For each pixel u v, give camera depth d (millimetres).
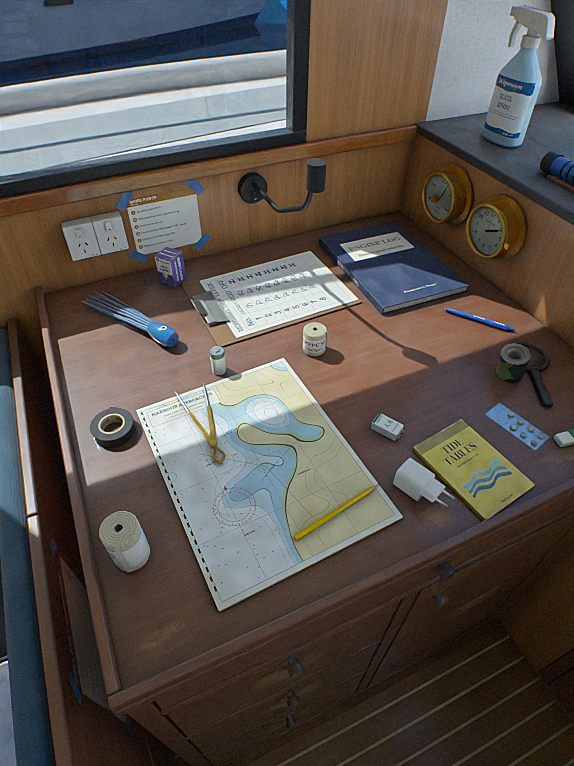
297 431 782
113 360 903
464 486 711
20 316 1062
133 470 738
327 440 770
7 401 897
